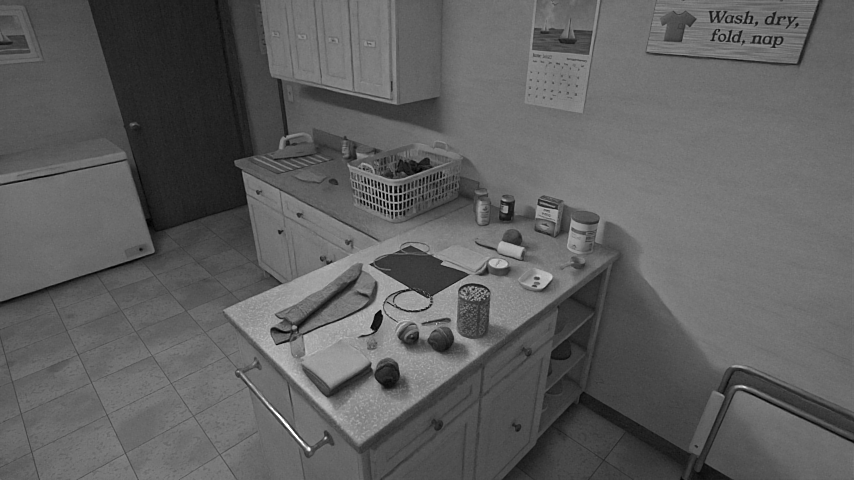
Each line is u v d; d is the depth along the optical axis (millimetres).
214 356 2706
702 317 1813
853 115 1324
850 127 1336
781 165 1480
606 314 2121
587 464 2080
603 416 2307
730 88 1511
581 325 2201
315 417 1328
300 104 3423
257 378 1627
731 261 1674
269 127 4718
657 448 2140
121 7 3416
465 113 2335
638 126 1756
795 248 1524
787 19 1347
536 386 1822
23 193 3015
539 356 1723
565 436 2212
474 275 1783
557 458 2107
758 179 1536
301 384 1287
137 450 2149
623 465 2076
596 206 1985
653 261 1882
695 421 1975
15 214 3022
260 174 2805
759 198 1551
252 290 3309
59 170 3076
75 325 2963
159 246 3891
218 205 4437
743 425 1761
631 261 1950
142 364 2649
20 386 2502
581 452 2135
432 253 1935
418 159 2694
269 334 1476
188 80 3898
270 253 3145
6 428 2260
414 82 2262
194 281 3415
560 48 1870
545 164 2098
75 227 3279
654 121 1709
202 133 4118
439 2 2206
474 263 1845
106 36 3407
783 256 1555
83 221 3300
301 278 1767
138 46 3568
